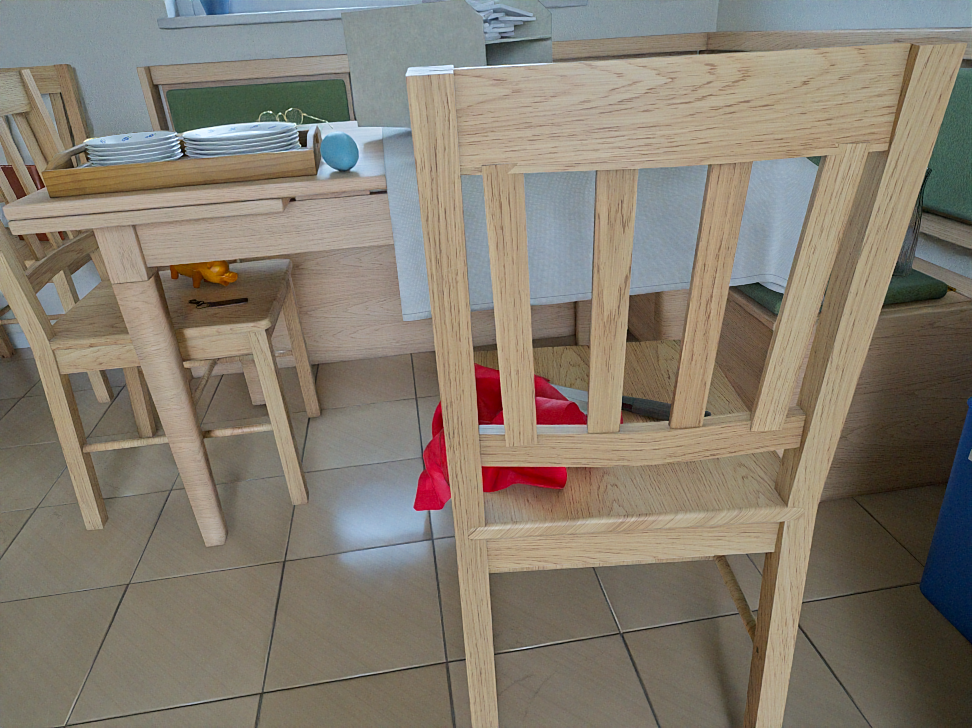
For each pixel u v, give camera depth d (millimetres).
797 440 682
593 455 668
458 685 1059
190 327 1279
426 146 494
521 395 629
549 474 787
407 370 2064
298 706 1039
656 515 724
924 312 1227
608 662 1082
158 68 2019
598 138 490
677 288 1138
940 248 1439
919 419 1343
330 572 1298
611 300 574
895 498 1406
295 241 1124
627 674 1060
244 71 2058
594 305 576
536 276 1091
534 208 1038
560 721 994
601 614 1170
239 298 1411
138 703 1059
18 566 1360
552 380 1010
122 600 1261
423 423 1778
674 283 1135
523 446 670
